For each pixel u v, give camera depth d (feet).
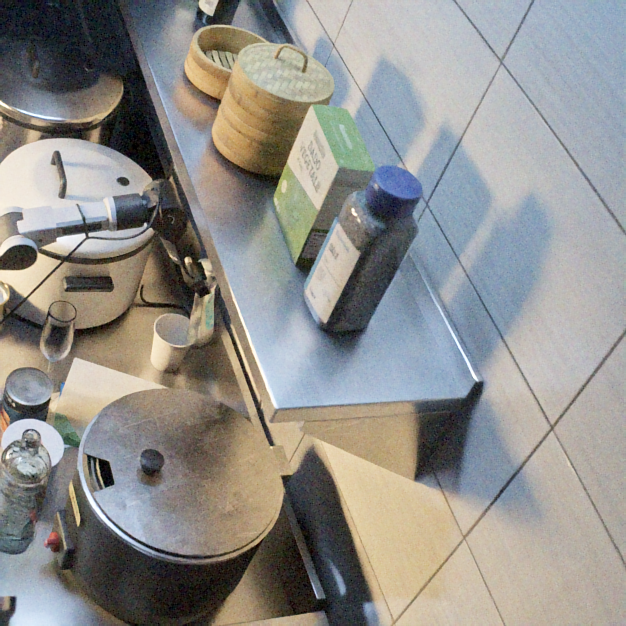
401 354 4.601
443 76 4.729
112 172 6.809
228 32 5.686
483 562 4.501
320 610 5.894
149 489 5.209
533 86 4.153
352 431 4.455
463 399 4.554
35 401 5.953
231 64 5.683
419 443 4.729
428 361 4.629
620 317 3.739
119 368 6.828
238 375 6.691
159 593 5.253
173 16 5.981
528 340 4.223
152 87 5.469
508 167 4.318
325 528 5.826
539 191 4.141
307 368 4.348
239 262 4.664
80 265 6.432
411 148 4.985
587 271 3.897
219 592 5.468
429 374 4.572
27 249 5.365
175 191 5.697
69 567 5.533
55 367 6.647
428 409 4.519
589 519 3.886
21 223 5.389
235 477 5.447
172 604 5.348
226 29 5.668
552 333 4.087
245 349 4.394
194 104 5.411
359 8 5.402
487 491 4.473
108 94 7.500
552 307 4.085
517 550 4.286
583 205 3.908
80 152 6.845
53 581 5.586
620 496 3.735
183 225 5.753
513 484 4.313
